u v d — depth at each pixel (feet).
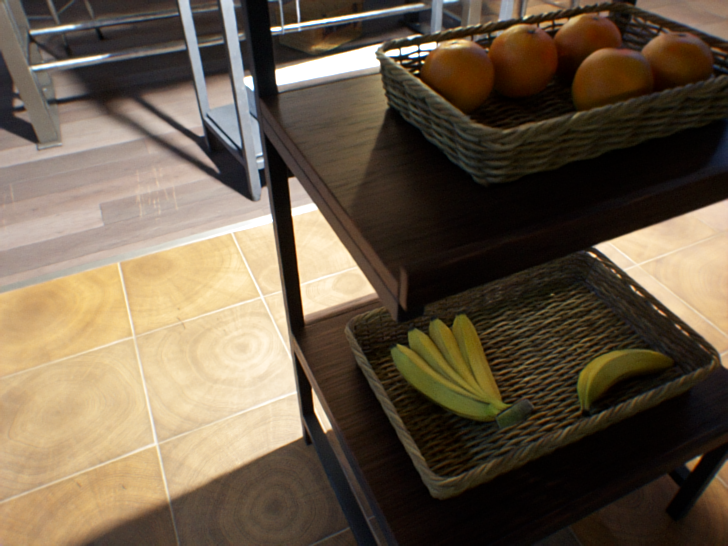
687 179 1.629
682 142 1.906
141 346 4.462
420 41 2.086
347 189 1.715
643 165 1.800
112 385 4.182
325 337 3.023
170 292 4.919
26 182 6.258
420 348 2.700
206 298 4.858
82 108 7.613
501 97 2.135
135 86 8.124
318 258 5.239
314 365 2.882
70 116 7.441
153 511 3.469
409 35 9.552
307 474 3.640
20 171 6.431
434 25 7.476
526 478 2.415
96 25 7.745
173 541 3.333
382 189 1.713
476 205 1.646
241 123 5.341
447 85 1.869
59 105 7.689
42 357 4.388
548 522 2.214
